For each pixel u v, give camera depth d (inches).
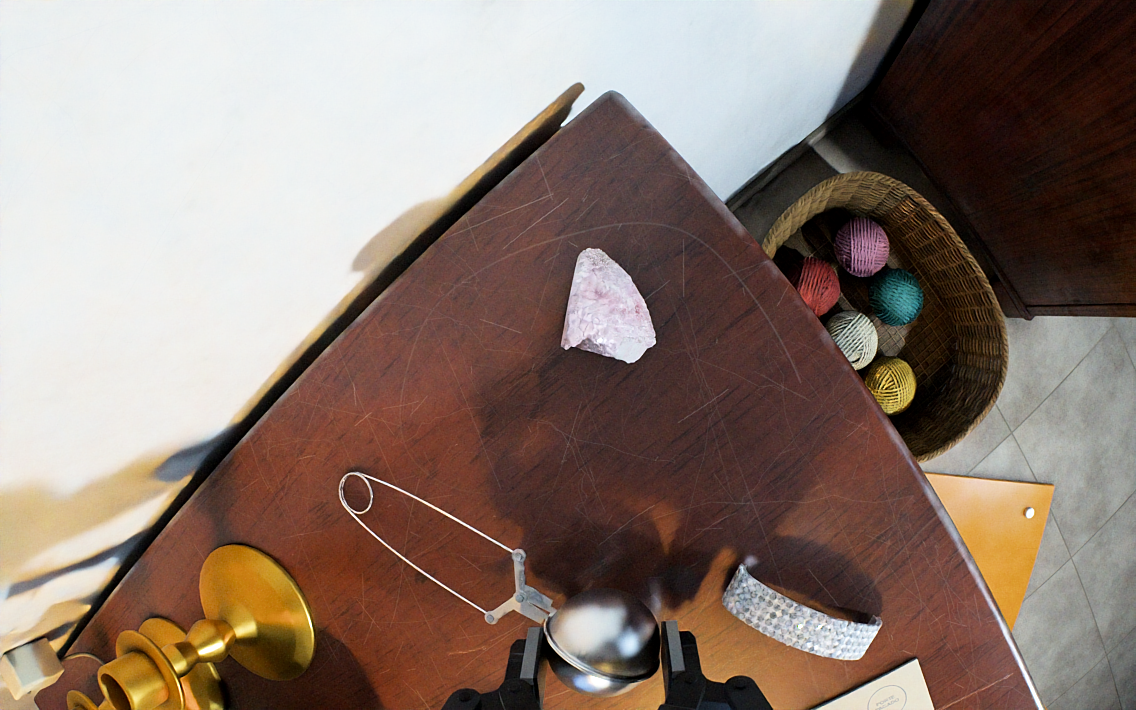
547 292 11.07
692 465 10.59
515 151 11.86
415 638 12.49
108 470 10.88
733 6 11.55
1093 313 21.20
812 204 31.93
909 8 20.68
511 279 11.23
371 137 8.35
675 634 9.63
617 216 10.60
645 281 10.56
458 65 8.11
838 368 9.73
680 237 10.32
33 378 6.86
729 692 8.01
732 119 19.76
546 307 11.09
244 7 4.83
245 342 11.04
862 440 9.69
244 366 11.86
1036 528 31.93
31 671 14.44
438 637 12.32
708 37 12.36
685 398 10.53
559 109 11.39
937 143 26.89
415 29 6.83
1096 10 9.89
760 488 10.27
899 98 27.23
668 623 9.96
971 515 33.54
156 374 9.51
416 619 12.43
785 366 10.00
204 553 14.14
